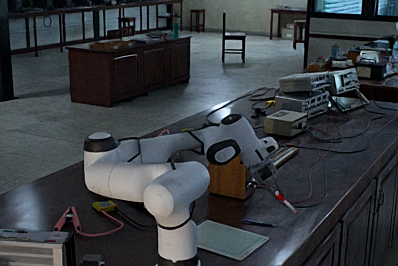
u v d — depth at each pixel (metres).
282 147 3.260
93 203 2.419
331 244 2.524
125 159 1.929
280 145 3.280
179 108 7.944
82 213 2.372
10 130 6.809
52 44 13.194
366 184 3.020
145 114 7.607
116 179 1.713
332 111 4.075
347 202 2.723
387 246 3.736
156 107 7.981
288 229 2.254
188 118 3.840
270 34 15.288
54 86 9.225
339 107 4.013
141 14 15.006
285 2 15.514
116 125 7.078
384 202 3.436
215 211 2.409
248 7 16.041
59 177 2.763
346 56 6.455
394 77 5.342
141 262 1.992
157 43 8.604
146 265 1.973
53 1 12.783
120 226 2.225
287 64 11.539
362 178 2.834
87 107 7.929
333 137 3.462
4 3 8.000
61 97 8.489
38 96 8.532
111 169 1.733
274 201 2.518
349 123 3.773
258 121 3.790
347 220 2.712
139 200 1.721
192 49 13.359
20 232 1.792
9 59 8.215
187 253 1.686
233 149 1.976
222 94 8.826
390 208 3.637
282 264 1.995
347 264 2.834
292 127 3.424
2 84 8.170
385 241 3.648
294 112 3.608
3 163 5.702
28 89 8.985
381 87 4.981
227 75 10.324
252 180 2.562
